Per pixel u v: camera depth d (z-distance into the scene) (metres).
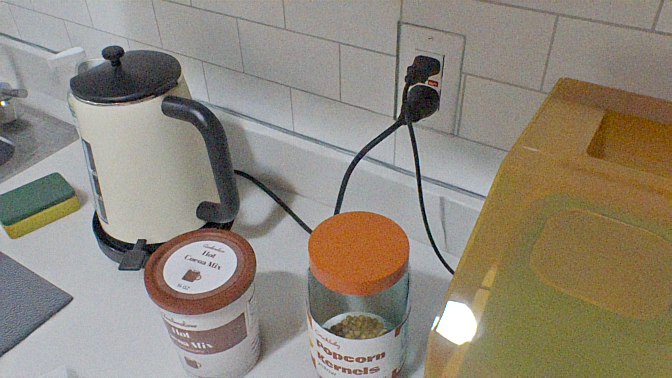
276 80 0.727
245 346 0.541
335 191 0.746
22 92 0.885
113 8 0.829
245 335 0.532
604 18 0.476
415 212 0.687
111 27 0.857
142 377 0.569
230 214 0.647
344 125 0.705
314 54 0.669
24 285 0.663
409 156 0.675
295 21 0.658
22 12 0.972
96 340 0.606
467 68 0.570
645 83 0.486
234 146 0.813
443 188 0.661
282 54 0.697
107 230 0.688
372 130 0.684
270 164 0.790
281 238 0.724
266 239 0.723
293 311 0.631
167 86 0.594
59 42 0.960
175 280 0.496
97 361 0.585
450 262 0.685
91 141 0.612
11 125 0.953
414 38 0.586
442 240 0.688
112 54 0.604
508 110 0.571
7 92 0.903
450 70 0.584
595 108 0.384
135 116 0.590
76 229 0.746
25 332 0.610
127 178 0.625
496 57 0.547
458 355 0.315
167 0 0.757
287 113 0.749
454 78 0.586
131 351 0.594
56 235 0.738
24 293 0.653
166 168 0.632
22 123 0.957
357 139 0.706
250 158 0.807
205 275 0.500
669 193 0.316
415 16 0.570
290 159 0.761
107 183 0.635
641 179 0.322
